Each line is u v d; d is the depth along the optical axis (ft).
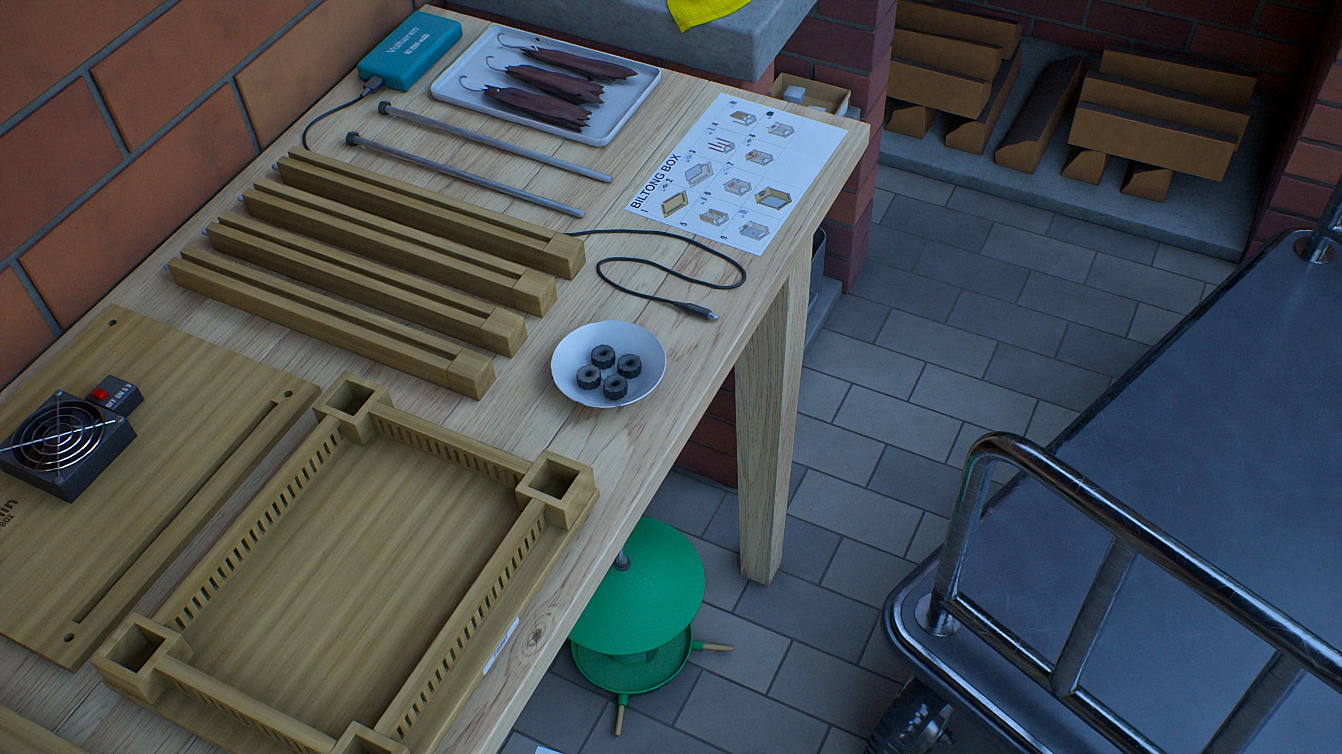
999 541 5.329
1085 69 8.899
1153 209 7.906
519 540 3.021
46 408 3.429
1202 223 7.807
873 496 6.660
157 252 4.001
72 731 2.918
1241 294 6.238
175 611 2.921
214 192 4.199
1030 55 9.030
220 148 4.156
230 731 2.821
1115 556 3.907
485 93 4.433
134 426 3.482
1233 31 8.469
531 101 4.373
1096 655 4.963
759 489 5.663
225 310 3.818
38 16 3.352
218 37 3.981
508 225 3.896
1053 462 3.958
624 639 5.426
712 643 6.113
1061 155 8.282
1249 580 5.165
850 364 7.282
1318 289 6.244
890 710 5.222
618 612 5.455
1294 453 5.583
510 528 3.161
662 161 4.222
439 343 3.565
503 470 3.195
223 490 3.326
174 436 3.453
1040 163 8.235
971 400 7.074
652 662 6.041
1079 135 7.852
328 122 4.422
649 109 4.413
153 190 3.943
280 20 4.216
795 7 4.709
